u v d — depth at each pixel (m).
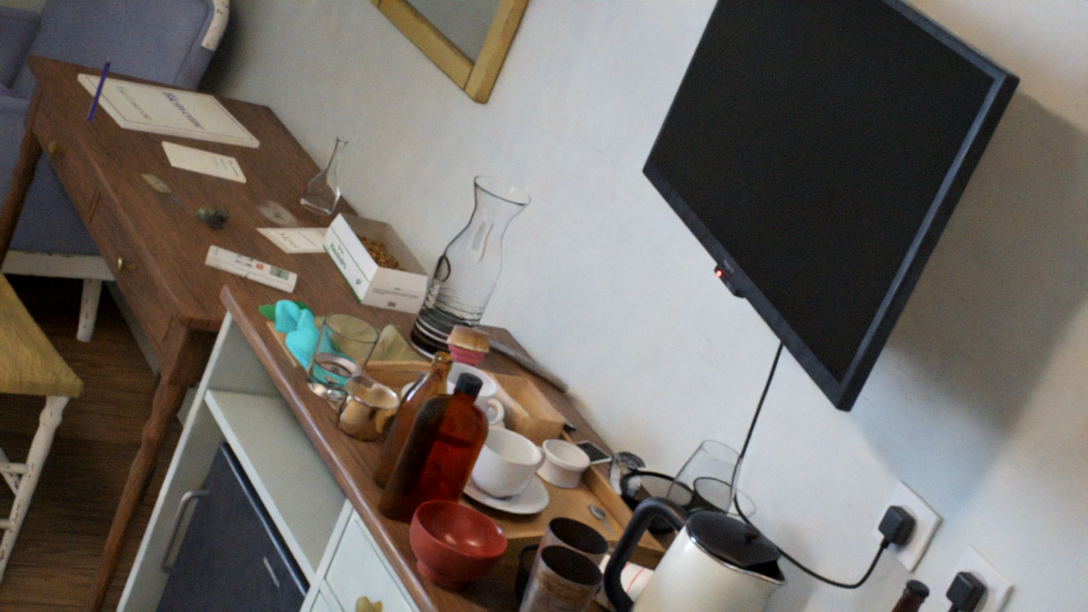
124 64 4.134
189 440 2.786
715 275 2.634
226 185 3.391
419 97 3.431
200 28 3.986
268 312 2.676
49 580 3.352
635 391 2.751
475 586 2.184
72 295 4.479
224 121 3.688
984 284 2.209
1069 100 2.142
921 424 2.261
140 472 2.954
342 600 2.312
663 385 2.697
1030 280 2.151
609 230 2.866
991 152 2.230
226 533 2.687
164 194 3.225
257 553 2.594
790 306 2.209
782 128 2.334
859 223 2.114
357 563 2.288
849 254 2.118
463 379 2.195
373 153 3.550
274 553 2.550
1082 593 2.026
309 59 3.846
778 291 2.244
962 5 2.306
